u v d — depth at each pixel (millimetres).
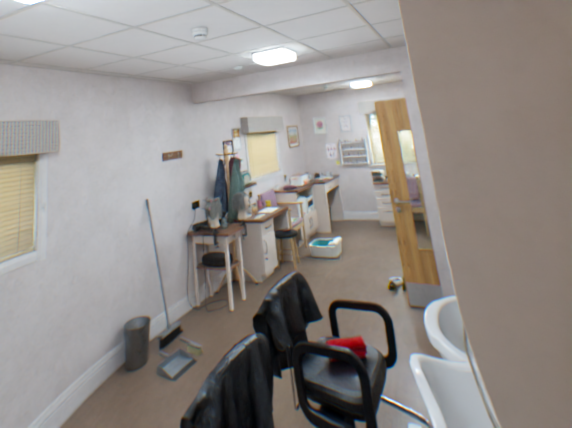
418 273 3755
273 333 2230
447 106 553
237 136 5742
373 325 3480
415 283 3755
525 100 511
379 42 3529
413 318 3547
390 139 4047
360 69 3970
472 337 507
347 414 1983
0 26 2087
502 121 519
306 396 2059
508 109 518
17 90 2956
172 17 2216
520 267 492
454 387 1434
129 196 3733
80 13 2004
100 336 3204
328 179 7086
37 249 2863
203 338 3547
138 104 4065
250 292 4464
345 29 2920
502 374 494
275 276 4885
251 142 6157
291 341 2285
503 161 513
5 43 2402
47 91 3177
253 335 1868
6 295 2665
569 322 474
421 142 3610
